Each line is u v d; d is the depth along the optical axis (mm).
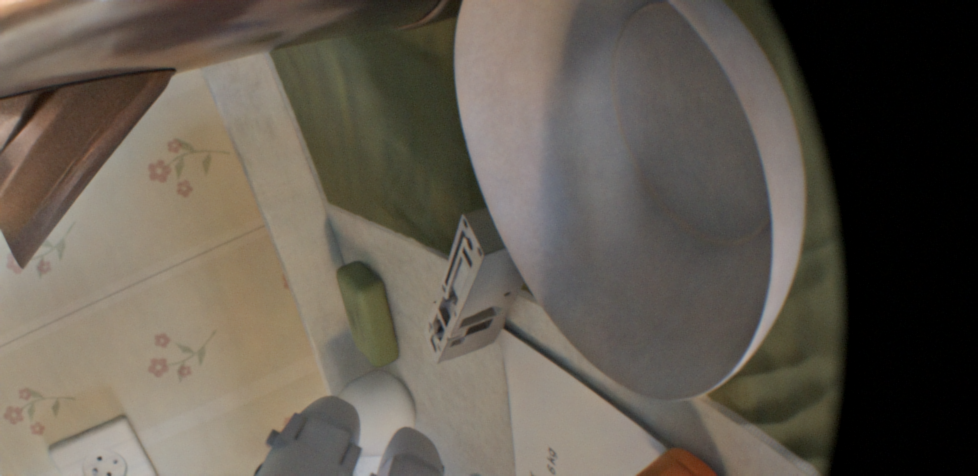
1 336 510
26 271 496
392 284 412
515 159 146
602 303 132
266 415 561
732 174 93
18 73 146
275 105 461
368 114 319
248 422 561
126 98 167
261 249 512
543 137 142
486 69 133
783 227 54
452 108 229
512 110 140
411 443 119
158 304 517
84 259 499
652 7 95
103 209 488
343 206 441
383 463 116
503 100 139
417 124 268
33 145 162
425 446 120
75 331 516
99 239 495
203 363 538
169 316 521
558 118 138
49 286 502
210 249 508
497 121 142
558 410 234
